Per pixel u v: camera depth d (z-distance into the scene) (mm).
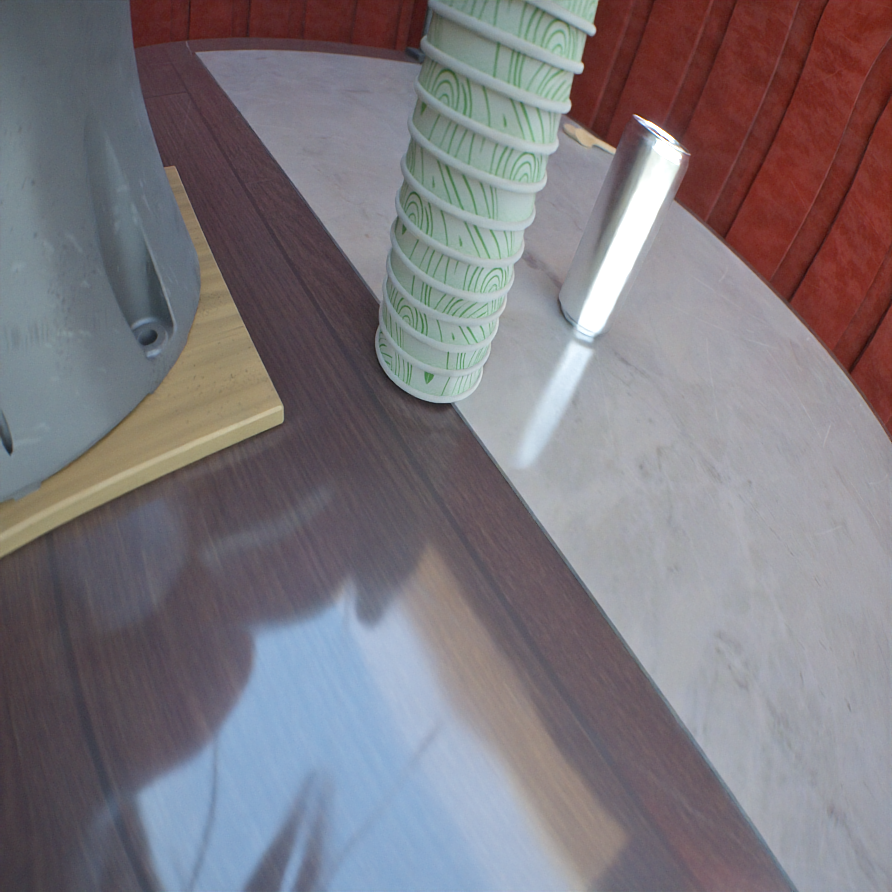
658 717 194
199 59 538
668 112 919
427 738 162
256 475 204
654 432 324
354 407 248
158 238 191
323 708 156
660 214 303
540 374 318
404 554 205
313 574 186
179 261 213
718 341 480
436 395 265
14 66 89
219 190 339
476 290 222
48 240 126
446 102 172
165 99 428
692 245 690
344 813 138
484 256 210
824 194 709
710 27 779
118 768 117
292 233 332
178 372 208
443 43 163
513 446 266
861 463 464
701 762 185
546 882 141
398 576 198
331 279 312
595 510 257
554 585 221
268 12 1110
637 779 173
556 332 361
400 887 129
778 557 289
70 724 116
